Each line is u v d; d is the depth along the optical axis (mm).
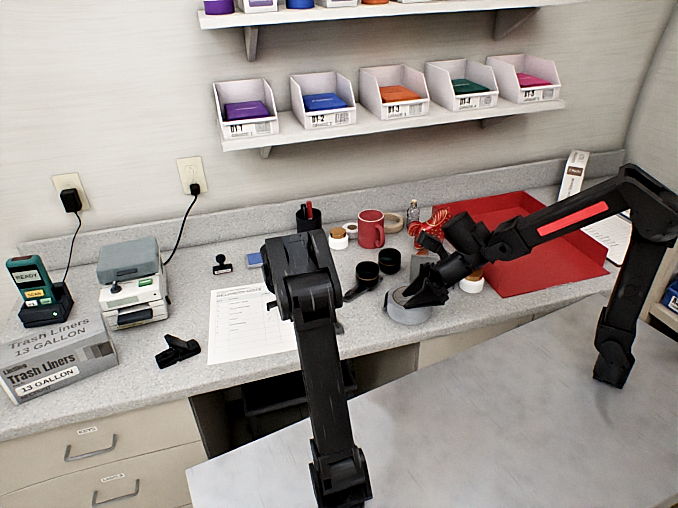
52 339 948
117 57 1153
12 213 1279
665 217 690
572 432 814
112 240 1358
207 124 1302
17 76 1118
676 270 1246
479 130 1559
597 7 1443
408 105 1230
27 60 1106
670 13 1529
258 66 1259
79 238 1326
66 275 1330
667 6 1513
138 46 1154
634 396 874
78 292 1258
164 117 1260
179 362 1024
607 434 808
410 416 856
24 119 1168
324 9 1030
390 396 897
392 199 1556
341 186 1524
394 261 1242
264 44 1234
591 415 842
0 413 924
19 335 1117
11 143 1188
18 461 977
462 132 1545
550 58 1490
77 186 1286
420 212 1578
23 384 923
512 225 856
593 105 1635
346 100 1255
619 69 1586
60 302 1143
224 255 1293
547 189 1694
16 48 1090
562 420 836
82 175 1279
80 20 1093
